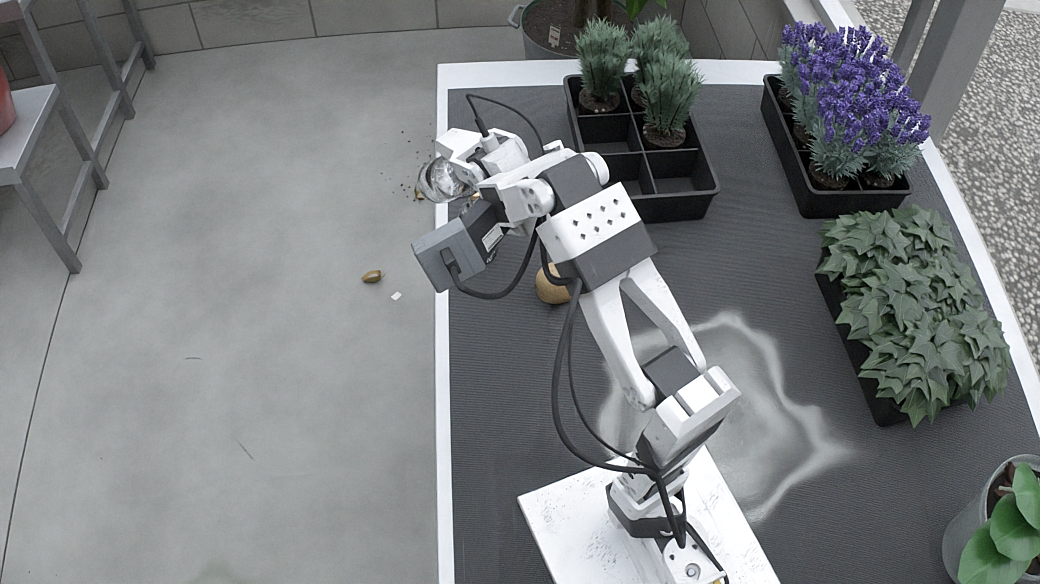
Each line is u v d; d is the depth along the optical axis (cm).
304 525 144.7
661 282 46.7
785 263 83.3
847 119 76.4
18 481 146.5
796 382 74.4
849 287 72.5
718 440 70.9
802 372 75.1
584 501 66.6
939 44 100.7
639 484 52.0
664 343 77.3
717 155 93.1
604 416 72.5
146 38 222.7
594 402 73.4
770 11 162.8
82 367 164.7
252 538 142.6
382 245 186.2
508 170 51.4
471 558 64.3
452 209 87.7
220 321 173.0
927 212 73.6
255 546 141.6
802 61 86.4
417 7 230.8
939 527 64.3
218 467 151.4
